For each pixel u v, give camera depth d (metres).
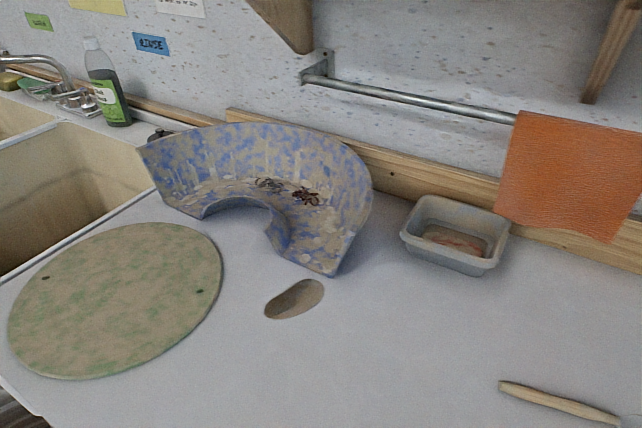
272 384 0.494
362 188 0.647
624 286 0.598
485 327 0.549
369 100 0.729
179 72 0.971
